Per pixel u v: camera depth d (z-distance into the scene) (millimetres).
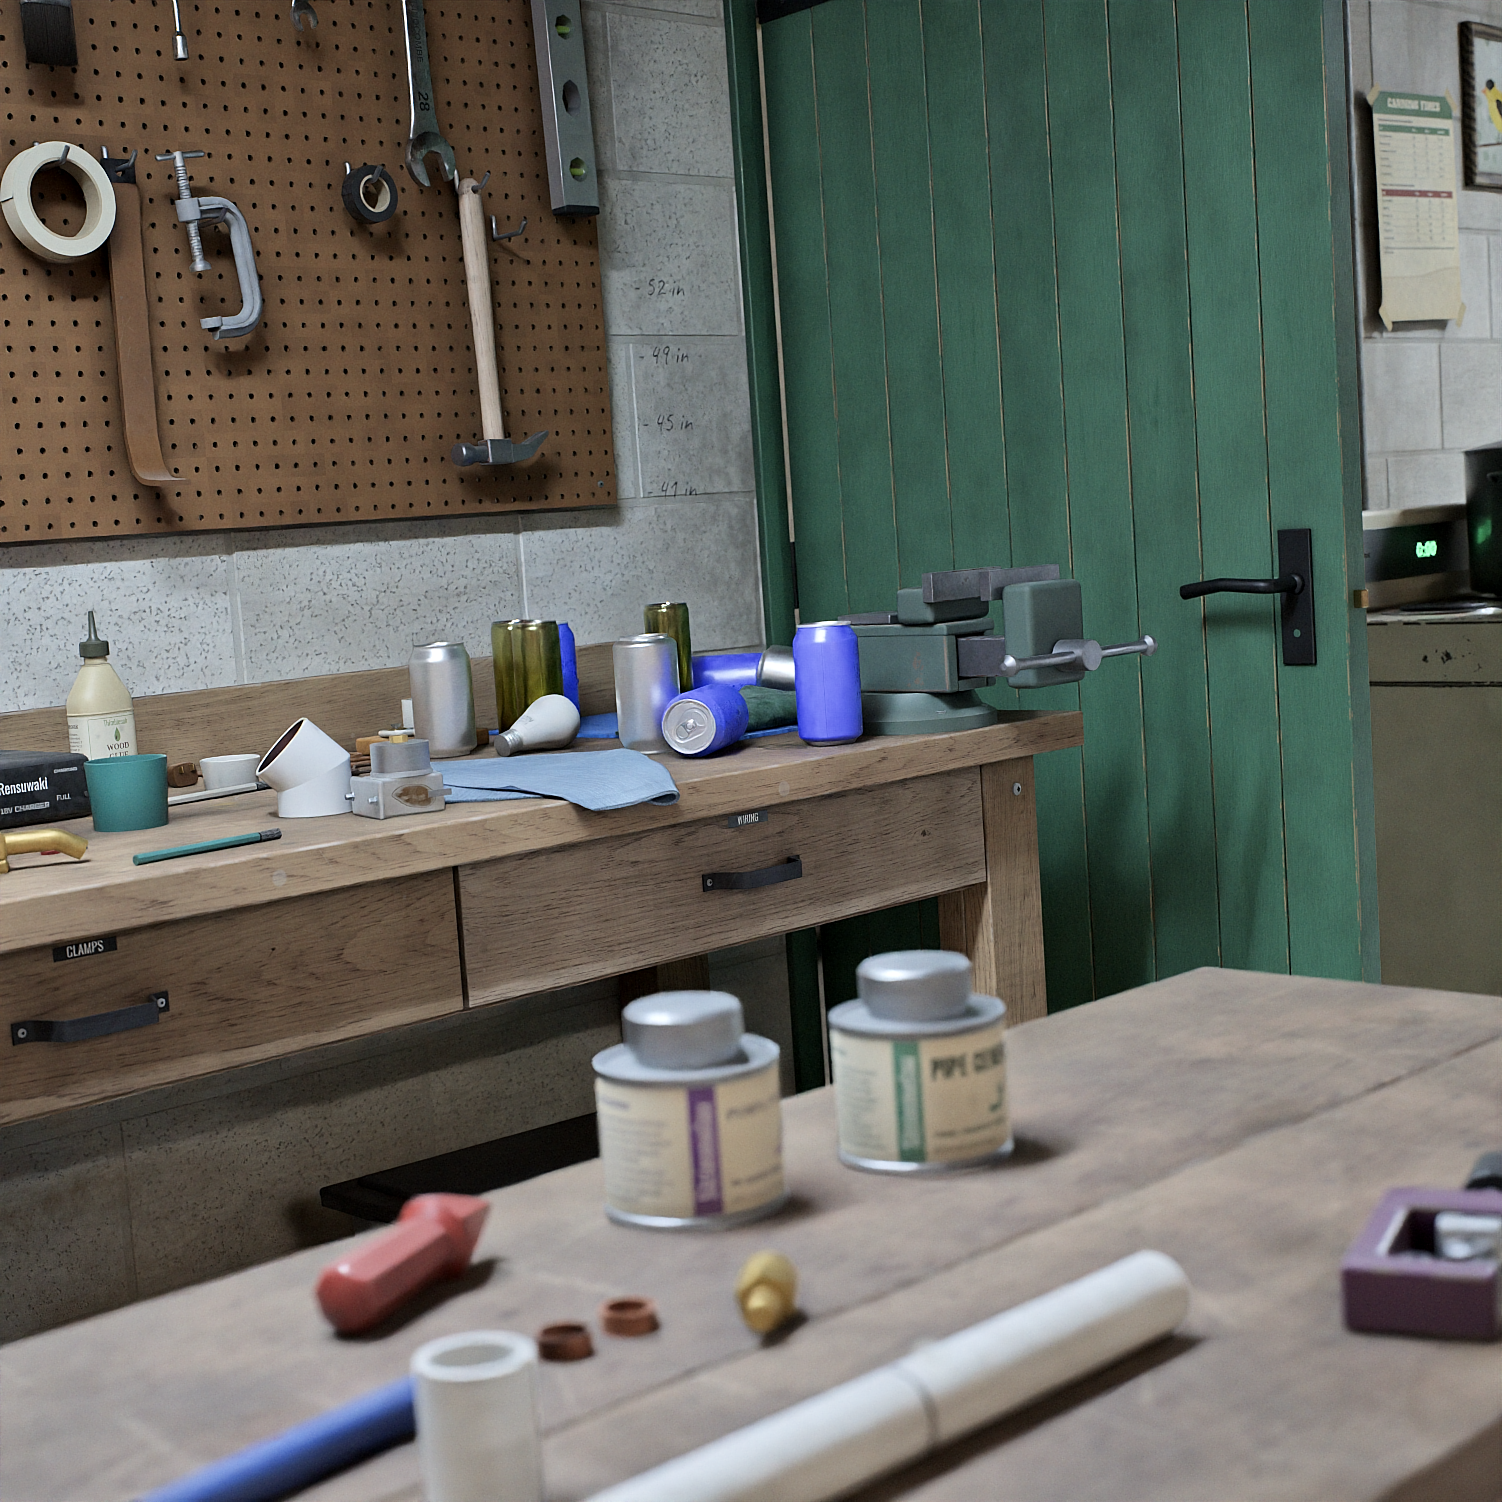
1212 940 2815
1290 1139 1028
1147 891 2876
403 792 2075
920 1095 1010
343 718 2707
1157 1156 1016
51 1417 797
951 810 2539
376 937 2014
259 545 2648
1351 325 2618
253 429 2608
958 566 3031
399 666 2775
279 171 2623
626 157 3017
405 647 2793
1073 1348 754
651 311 3053
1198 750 2797
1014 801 2612
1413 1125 1037
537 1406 777
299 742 2106
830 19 3076
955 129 2948
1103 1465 700
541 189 2886
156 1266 2581
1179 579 2787
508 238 2886
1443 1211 847
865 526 3140
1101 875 2924
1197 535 2761
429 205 2768
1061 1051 1218
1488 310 4582
